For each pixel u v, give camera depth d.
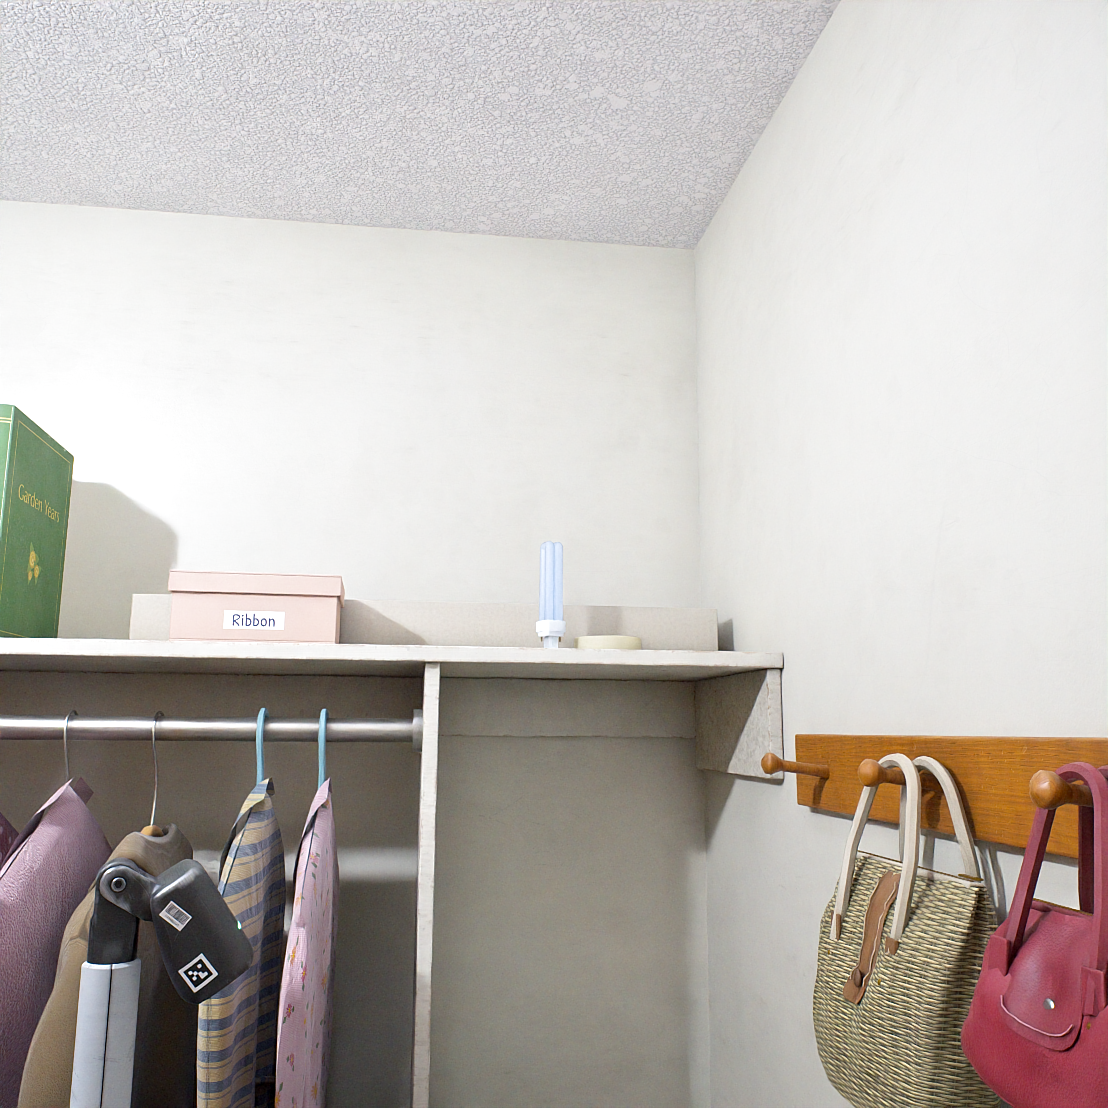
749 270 1.425
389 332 1.626
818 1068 1.105
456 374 1.628
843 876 0.859
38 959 1.009
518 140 1.408
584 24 1.176
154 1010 1.187
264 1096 1.177
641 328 1.685
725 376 1.523
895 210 0.985
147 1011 1.119
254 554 1.537
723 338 1.539
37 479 1.313
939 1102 0.697
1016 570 0.768
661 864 1.537
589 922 1.508
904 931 0.749
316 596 1.209
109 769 1.457
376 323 1.625
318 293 1.621
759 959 1.299
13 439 1.227
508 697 1.531
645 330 1.685
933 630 0.888
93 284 1.576
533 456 1.622
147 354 1.568
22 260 1.568
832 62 1.152
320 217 1.625
